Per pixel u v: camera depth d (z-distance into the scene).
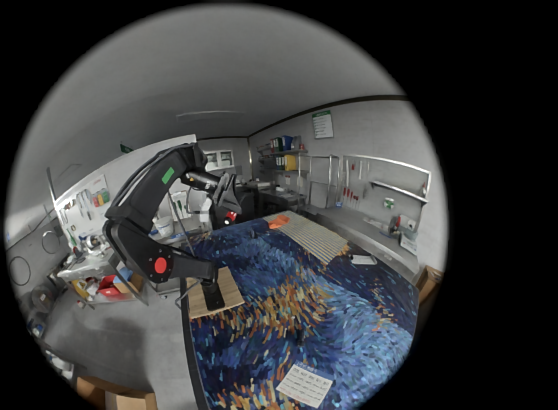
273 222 0.888
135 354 0.497
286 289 0.390
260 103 1.103
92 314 0.709
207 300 0.388
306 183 1.832
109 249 0.876
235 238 0.790
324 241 0.574
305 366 0.122
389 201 0.373
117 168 0.851
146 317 0.942
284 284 0.413
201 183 0.301
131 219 0.123
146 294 1.263
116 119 0.630
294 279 0.421
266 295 0.390
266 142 2.432
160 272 0.159
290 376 0.113
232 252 0.665
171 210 1.201
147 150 0.918
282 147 1.866
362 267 0.313
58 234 1.752
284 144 1.680
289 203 1.865
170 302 1.176
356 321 0.152
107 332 0.589
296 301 0.330
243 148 3.189
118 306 0.992
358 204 0.765
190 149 0.233
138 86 0.365
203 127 1.924
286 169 1.903
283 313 0.305
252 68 0.426
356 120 0.476
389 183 0.336
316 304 0.288
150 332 0.778
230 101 1.057
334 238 0.570
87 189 0.735
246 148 3.215
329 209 0.959
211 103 1.061
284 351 0.188
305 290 0.357
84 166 1.052
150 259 0.142
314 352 0.149
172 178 0.209
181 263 0.241
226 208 0.328
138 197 0.139
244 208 1.869
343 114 0.589
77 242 0.847
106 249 0.788
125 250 0.106
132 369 0.334
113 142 1.065
